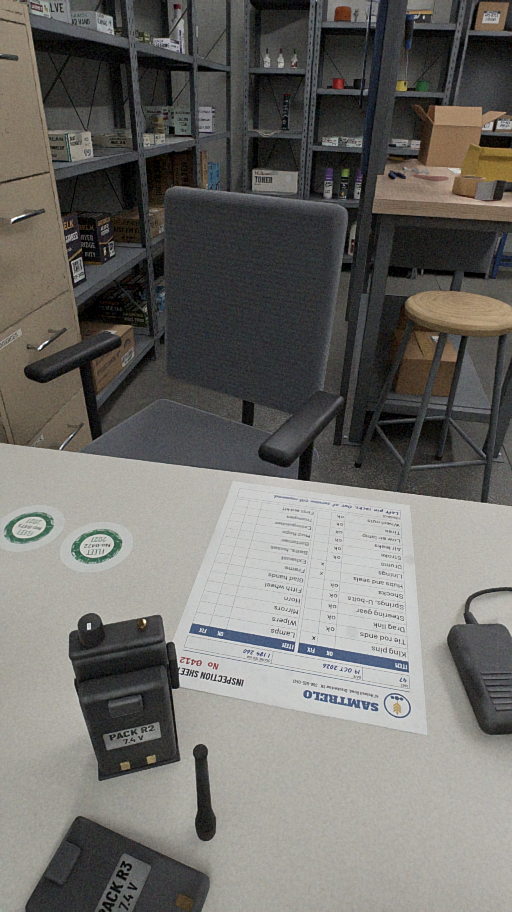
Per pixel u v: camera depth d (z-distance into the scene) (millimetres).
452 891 316
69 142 1749
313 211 974
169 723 347
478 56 3599
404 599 504
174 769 372
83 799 354
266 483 653
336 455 2024
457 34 3212
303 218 985
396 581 523
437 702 418
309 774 371
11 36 1151
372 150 1506
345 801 357
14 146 1212
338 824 345
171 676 350
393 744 390
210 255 1115
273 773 371
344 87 3674
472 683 410
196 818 327
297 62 3559
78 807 350
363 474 1925
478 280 4091
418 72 3728
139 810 350
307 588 513
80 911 292
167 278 1195
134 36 2006
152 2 3249
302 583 519
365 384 1947
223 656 449
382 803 357
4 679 426
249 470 1099
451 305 1496
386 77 1406
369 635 469
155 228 2606
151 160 3227
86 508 606
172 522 590
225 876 320
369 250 2969
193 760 378
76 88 2519
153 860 313
